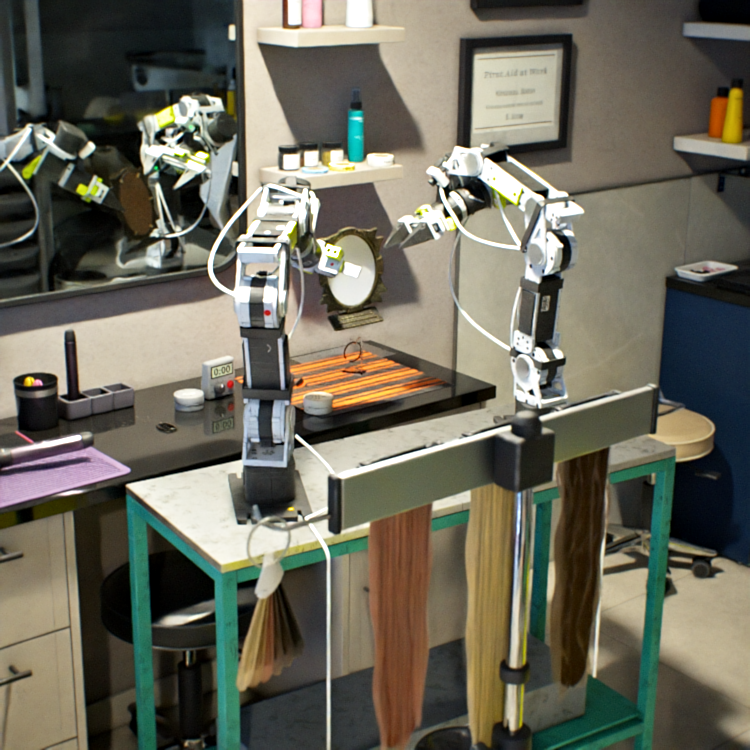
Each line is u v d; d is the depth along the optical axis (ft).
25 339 8.946
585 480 5.013
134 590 8.022
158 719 9.637
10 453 7.920
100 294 9.215
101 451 8.373
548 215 8.140
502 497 4.743
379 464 4.289
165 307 9.566
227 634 7.016
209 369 9.239
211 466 8.283
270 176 9.674
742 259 13.691
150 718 8.298
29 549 7.701
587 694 9.319
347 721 8.361
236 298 7.113
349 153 10.039
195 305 9.721
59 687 8.063
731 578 12.672
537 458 4.552
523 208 8.306
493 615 4.871
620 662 11.165
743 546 12.849
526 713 8.754
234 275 9.870
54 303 9.014
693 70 12.535
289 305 10.255
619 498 13.391
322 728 8.283
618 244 12.429
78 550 9.458
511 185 8.332
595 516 5.106
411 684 4.686
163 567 9.125
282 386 7.429
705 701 10.606
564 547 5.036
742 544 12.854
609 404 4.914
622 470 8.329
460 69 10.711
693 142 12.435
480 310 11.512
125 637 8.636
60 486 7.798
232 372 9.390
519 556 4.676
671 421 12.230
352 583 9.382
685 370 13.005
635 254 12.616
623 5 11.734
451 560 9.966
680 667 11.100
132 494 7.796
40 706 8.012
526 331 8.458
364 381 9.752
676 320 12.978
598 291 12.416
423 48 10.456
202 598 8.718
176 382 9.695
